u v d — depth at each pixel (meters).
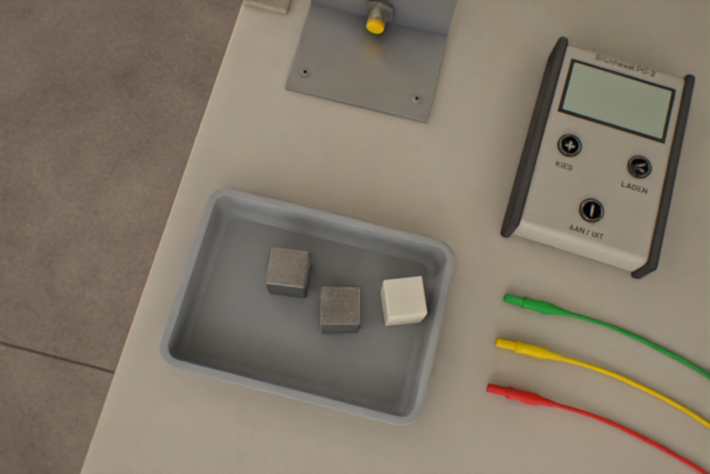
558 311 0.598
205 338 0.585
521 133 0.654
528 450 0.572
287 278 0.561
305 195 0.629
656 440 0.578
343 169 0.638
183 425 0.568
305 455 0.565
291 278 0.561
